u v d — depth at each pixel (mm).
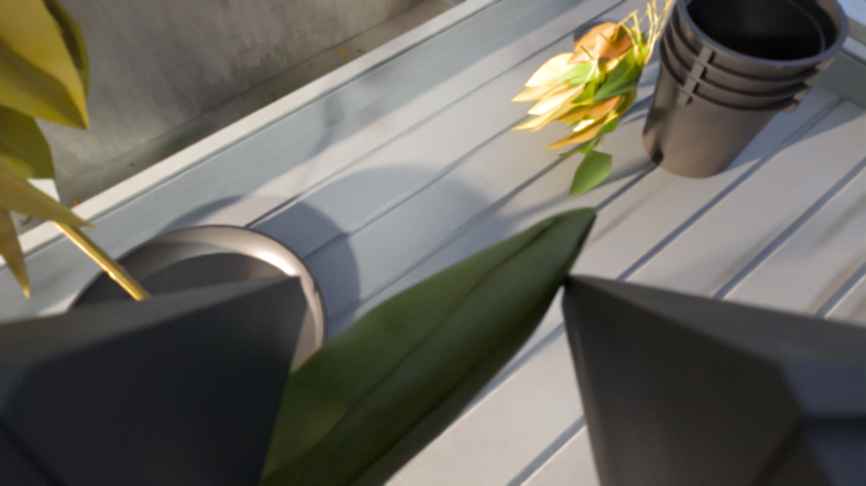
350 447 118
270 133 556
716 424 59
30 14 164
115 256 523
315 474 116
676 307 80
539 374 463
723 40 535
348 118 610
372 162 579
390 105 620
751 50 529
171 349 74
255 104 1657
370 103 622
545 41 672
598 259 518
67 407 54
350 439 118
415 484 420
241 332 99
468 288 129
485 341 126
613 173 570
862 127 599
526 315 130
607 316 100
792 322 68
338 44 1790
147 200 515
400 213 546
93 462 58
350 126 604
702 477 63
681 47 463
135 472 65
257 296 107
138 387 66
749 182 563
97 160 1519
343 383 121
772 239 528
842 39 431
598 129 528
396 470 125
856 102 615
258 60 1631
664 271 511
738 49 536
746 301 496
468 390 126
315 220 542
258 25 1553
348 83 582
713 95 462
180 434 76
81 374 56
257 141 552
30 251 478
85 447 57
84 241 312
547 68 594
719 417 59
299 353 469
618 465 94
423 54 623
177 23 1404
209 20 1452
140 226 531
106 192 505
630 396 88
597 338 107
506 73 650
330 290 504
